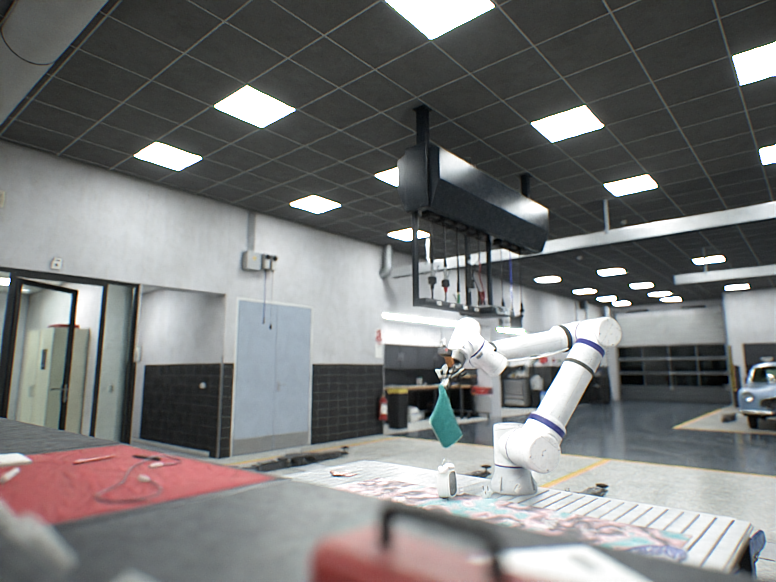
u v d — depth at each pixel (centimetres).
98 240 645.2
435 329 1472.1
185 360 833.6
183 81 459.8
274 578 67.8
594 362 217.9
